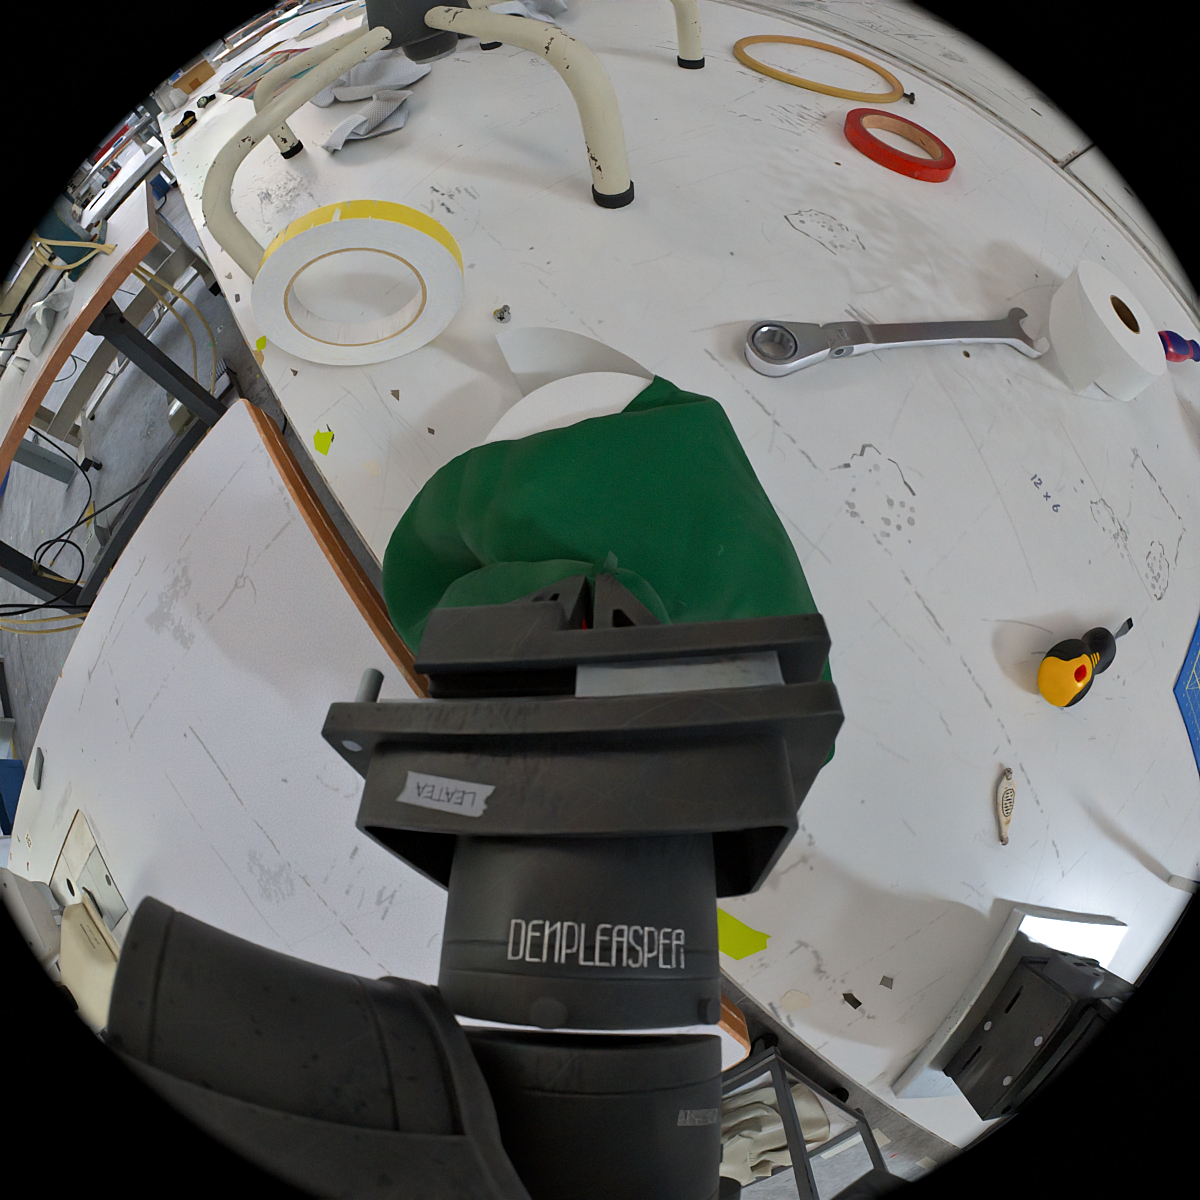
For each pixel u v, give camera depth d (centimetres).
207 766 26.5
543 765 9.2
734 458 20.7
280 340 24.4
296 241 18.0
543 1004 6.2
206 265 129.0
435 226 21.1
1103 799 19.0
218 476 30.1
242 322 33.0
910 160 26.2
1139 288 23.6
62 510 141.5
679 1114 5.2
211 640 27.9
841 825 21.8
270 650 27.1
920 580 23.3
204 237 38.4
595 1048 6.0
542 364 25.4
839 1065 18.6
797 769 10.4
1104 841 18.4
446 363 28.7
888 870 20.9
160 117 86.9
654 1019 6.3
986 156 28.0
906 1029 18.5
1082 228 25.4
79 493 140.0
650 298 27.8
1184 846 15.9
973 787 21.0
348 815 24.8
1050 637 21.6
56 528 140.5
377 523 27.4
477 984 6.8
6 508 160.7
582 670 10.5
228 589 28.3
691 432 19.9
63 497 143.0
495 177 32.0
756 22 36.2
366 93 38.2
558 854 8.2
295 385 30.3
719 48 34.4
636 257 28.6
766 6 36.4
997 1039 13.8
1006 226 26.3
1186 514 20.4
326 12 76.3
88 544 113.1
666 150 30.6
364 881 24.1
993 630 22.2
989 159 27.9
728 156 29.8
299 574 27.6
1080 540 22.0
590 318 28.0
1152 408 22.1
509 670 10.8
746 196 28.8
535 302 28.8
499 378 28.0
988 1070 12.5
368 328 27.4
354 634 26.5
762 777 8.4
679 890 8.2
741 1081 67.3
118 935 25.2
